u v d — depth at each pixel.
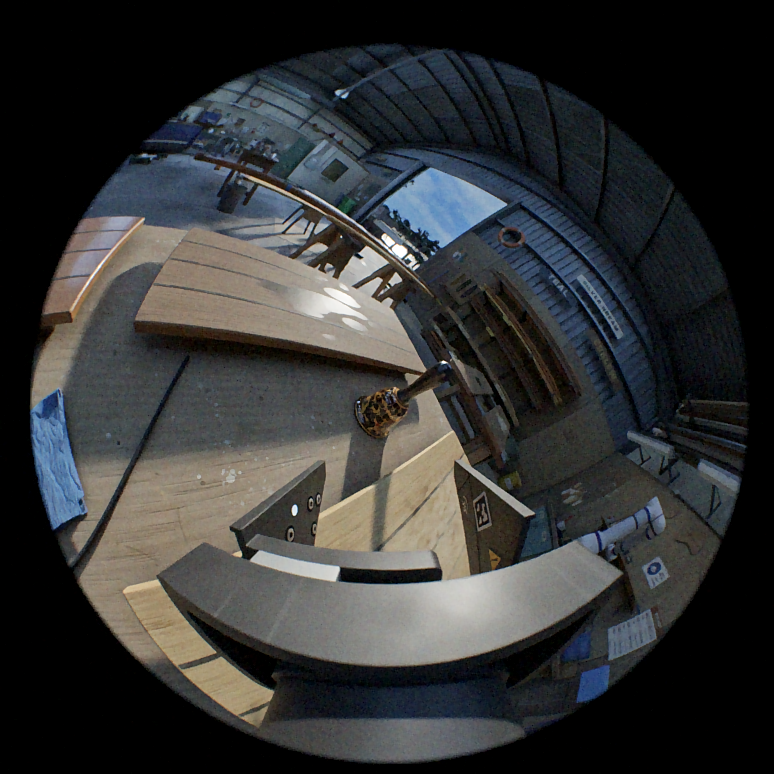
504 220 3.090
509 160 2.218
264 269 0.232
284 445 0.194
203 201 0.873
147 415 0.089
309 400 0.248
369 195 5.136
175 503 0.085
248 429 0.170
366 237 1.248
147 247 0.085
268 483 0.161
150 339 0.103
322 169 4.229
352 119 2.818
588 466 2.438
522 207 2.675
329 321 0.298
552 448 2.901
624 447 2.011
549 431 2.943
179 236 0.138
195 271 0.133
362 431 0.295
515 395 3.315
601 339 2.338
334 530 0.150
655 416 1.594
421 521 0.233
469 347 3.764
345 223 1.065
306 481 0.086
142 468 0.072
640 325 1.683
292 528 0.065
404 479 0.251
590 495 1.798
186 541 0.077
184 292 0.119
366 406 0.296
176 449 0.105
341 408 0.285
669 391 1.257
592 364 2.521
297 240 2.063
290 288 0.260
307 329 0.250
